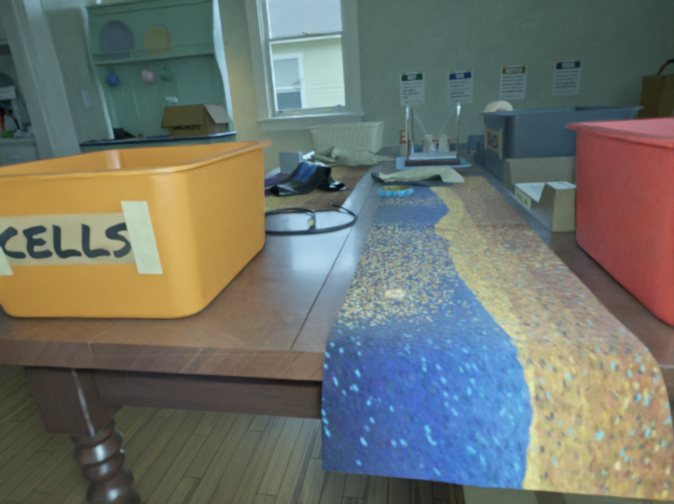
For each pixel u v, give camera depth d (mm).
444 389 310
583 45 3521
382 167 1350
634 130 512
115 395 501
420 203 815
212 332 387
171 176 362
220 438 1313
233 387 465
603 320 355
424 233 626
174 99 2906
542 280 440
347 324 368
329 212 807
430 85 3823
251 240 560
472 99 3800
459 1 3574
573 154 898
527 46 3593
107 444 536
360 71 3888
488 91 3757
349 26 3765
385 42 3774
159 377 479
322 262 545
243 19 3920
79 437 516
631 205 381
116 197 369
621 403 286
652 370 293
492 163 1082
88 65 2930
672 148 310
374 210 798
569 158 870
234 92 4152
